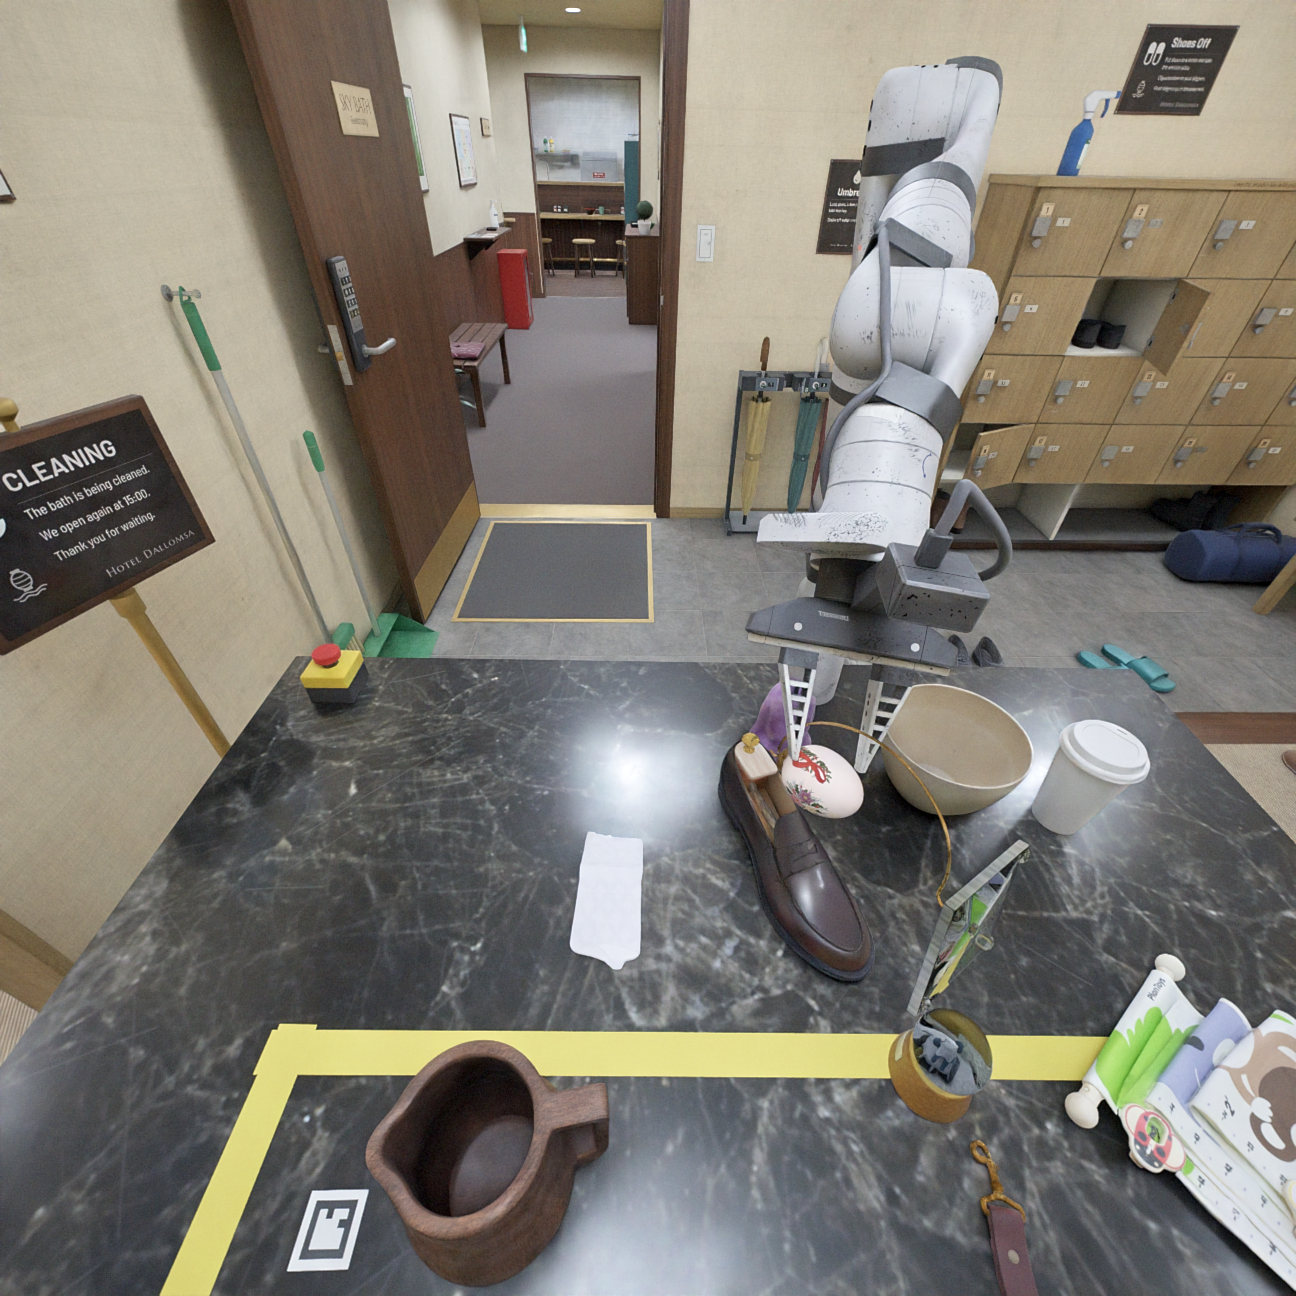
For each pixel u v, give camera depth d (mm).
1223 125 2206
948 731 866
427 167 4029
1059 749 760
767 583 2689
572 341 6046
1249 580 2696
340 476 2050
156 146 1272
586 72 6455
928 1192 519
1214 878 753
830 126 2184
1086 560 2897
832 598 406
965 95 521
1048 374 2391
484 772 858
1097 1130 555
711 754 892
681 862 755
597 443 3945
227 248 1489
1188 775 879
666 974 652
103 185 1147
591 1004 628
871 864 758
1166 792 854
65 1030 602
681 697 984
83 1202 505
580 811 811
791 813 702
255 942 670
